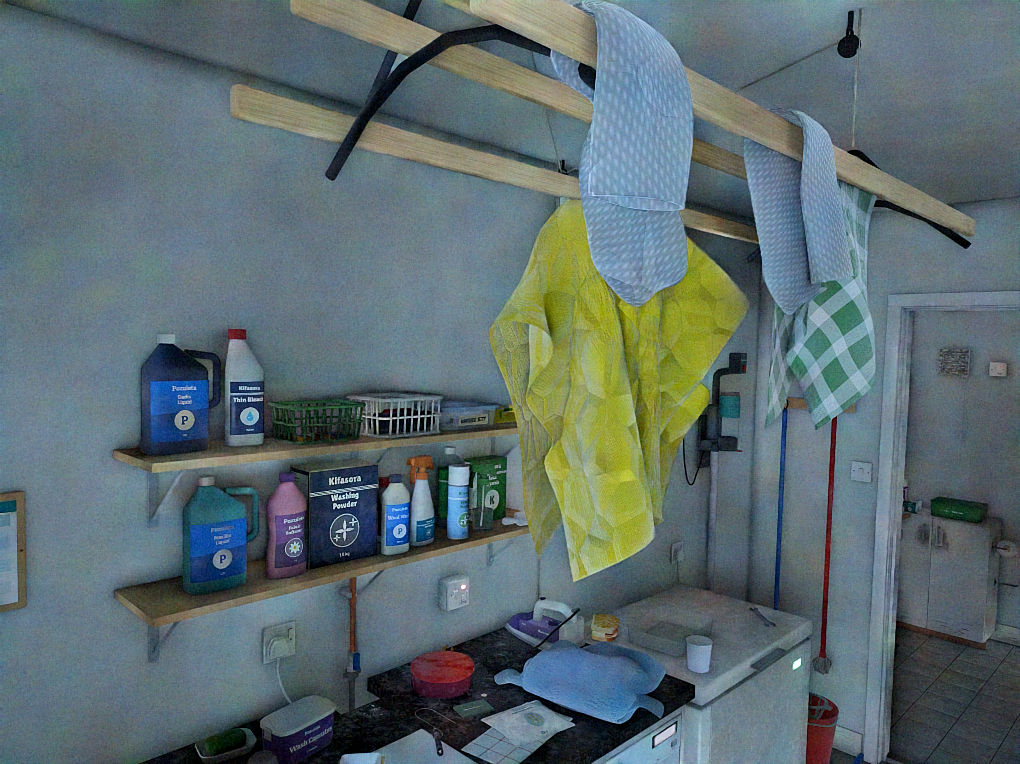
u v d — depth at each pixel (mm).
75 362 1486
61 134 1445
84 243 1485
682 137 529
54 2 1359
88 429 1510
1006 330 4660
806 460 3469
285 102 712
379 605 2065
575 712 1885
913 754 3377
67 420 1482
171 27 1454
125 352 1551
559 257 1012
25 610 1451
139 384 1575
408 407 2095
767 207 799
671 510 3137
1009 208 2884
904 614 4829
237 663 1773
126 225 1538
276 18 1400
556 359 1041
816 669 3395
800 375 1106
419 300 2100
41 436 1451
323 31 1453
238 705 1782
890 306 3181
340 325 1919
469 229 2220
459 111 1938
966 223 1251
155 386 1468
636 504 996
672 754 2034
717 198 3002
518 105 1877
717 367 3344
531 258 984
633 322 1085
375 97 717
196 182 1635
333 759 1652
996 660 4429
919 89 1703
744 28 1396
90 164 1484
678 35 1433
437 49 654
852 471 3315
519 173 947
